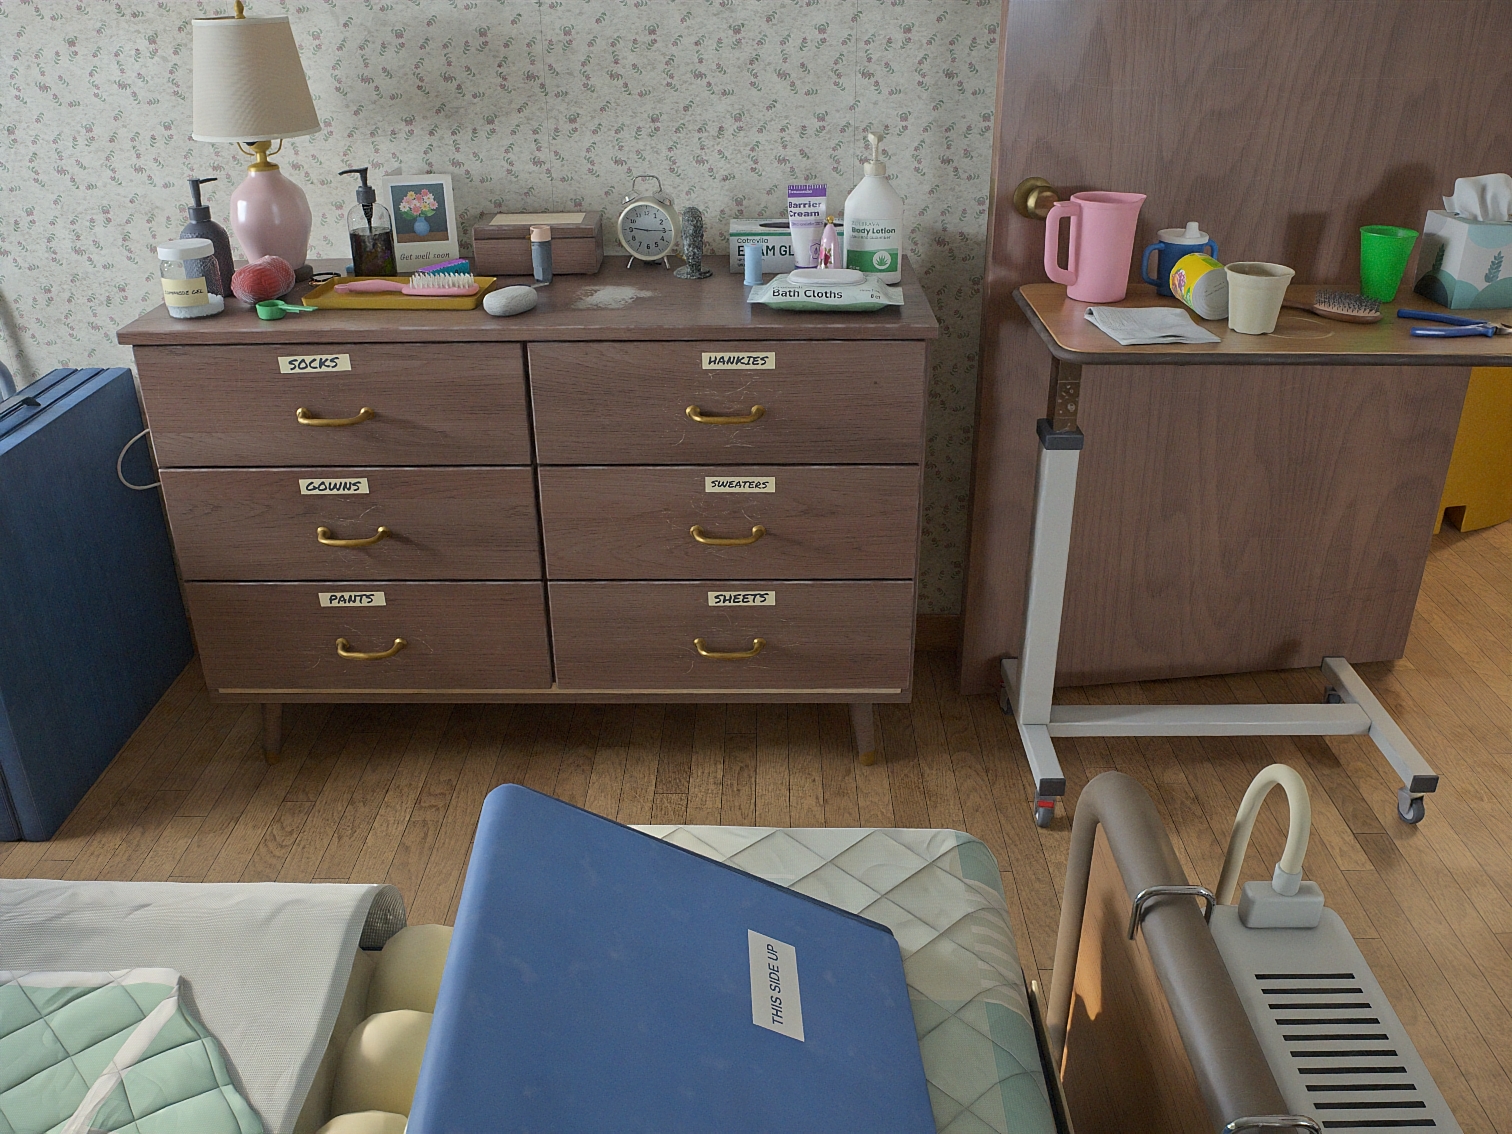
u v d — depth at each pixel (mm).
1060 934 985
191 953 878
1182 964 715
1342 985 745
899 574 2006
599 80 2125
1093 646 2403
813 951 724
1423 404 2273
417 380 1871
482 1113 521
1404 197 2097
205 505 1960
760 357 1853
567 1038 578
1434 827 2057
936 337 1833
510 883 646
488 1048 551
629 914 672
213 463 1929
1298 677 2486
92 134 2162
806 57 2107
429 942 903
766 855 870
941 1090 687
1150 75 1956
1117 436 2219
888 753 2264
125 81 2124
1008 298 2083
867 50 2102
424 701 2137
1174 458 2252
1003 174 1994
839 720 2361
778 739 2306
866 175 1979
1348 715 2168
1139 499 2279
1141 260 2085
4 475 1923
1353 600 2439
